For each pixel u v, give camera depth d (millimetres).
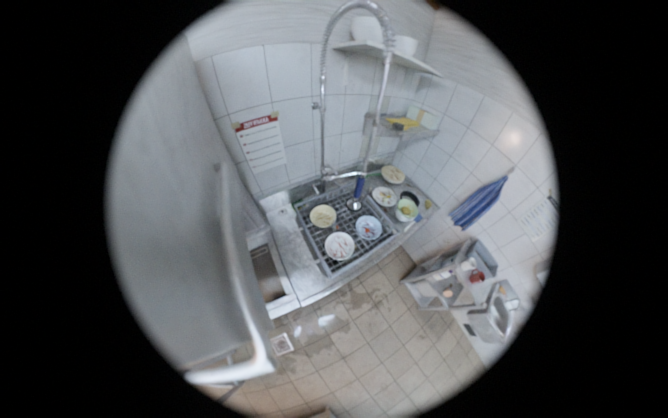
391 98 760
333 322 1149
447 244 1051
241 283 169
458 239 928
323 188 964
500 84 279
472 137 591
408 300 1268
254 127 528
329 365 857
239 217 389
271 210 941
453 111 625
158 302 50
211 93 324
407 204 937
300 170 874
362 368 829
